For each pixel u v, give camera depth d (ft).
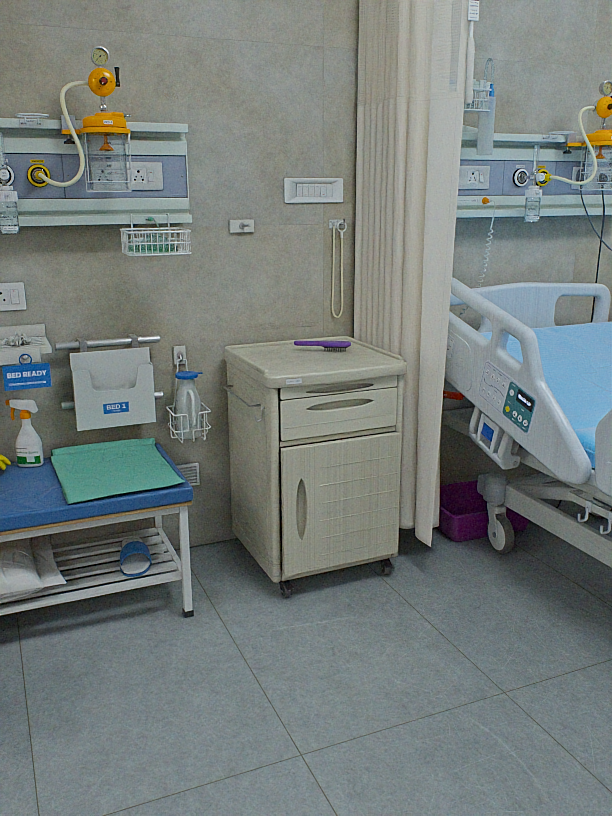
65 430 8.580
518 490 9.034
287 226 9.011
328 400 7.948
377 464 8.287
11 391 8.245
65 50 7.629
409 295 8.327
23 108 7.611
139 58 7.917
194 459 9.288
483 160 9.608
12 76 7.504
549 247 10.592
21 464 8.138
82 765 5.930
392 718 6.444
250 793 5.646
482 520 9.629
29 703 6.655
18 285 7.978
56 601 7.445
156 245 8.465
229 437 9.181
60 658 7.297
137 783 5.747
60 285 8.171
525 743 6.145
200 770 5.874
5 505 7.160
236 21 8.204
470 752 6.050
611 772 5.835
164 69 8.039
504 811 5.472
